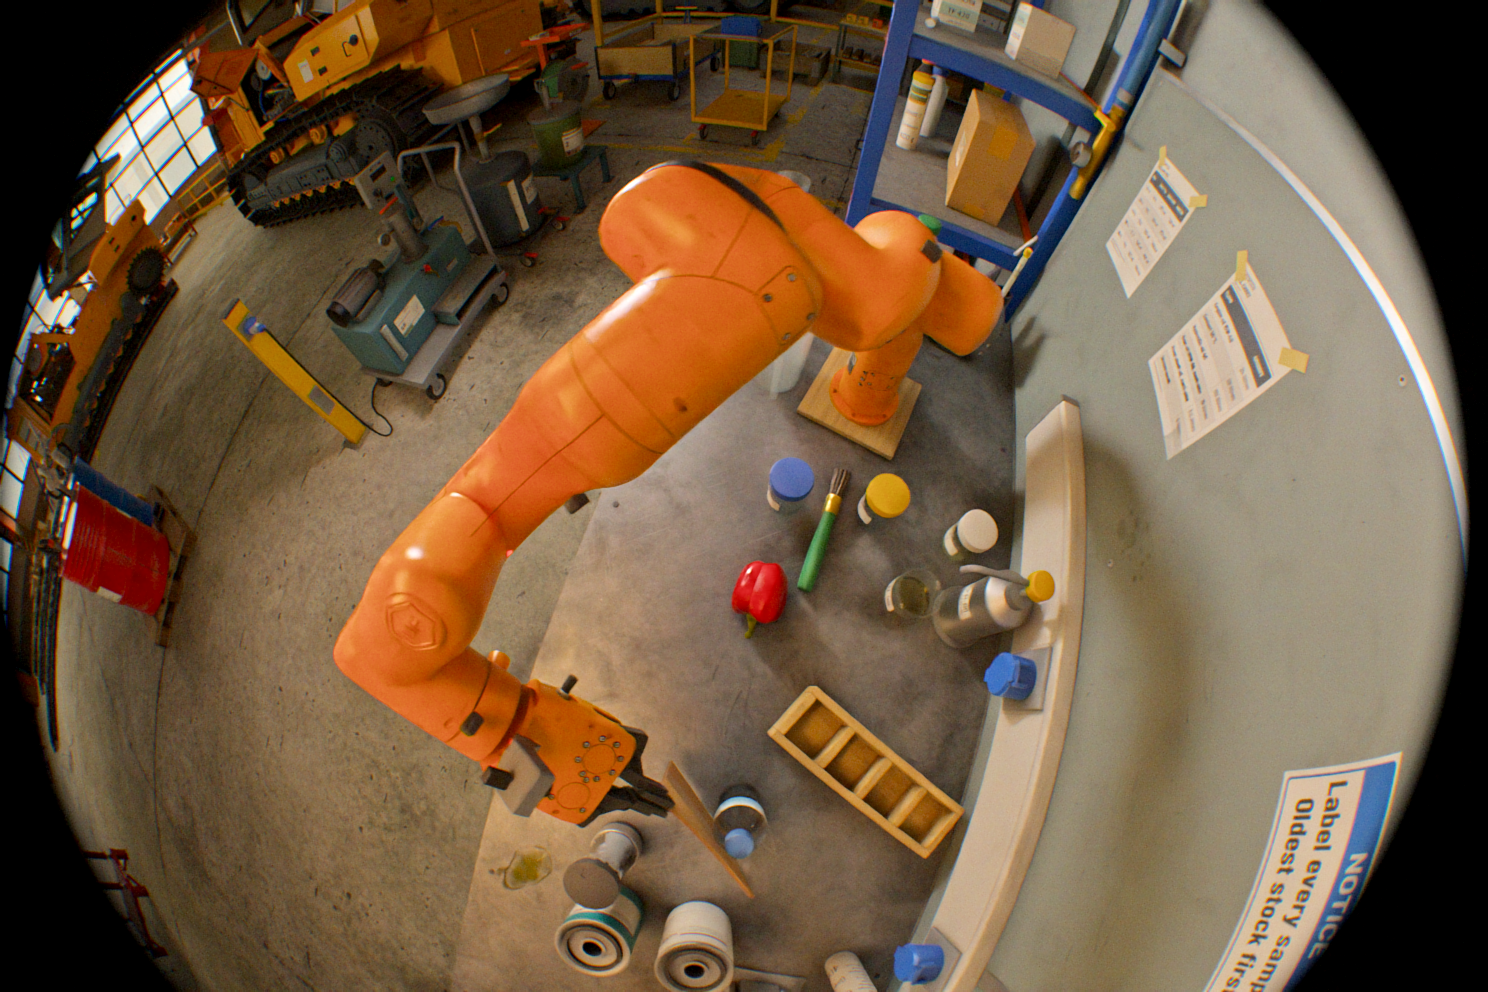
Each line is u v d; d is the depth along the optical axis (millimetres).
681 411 235
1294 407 176
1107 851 263
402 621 207
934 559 708
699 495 736
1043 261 763
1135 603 376
